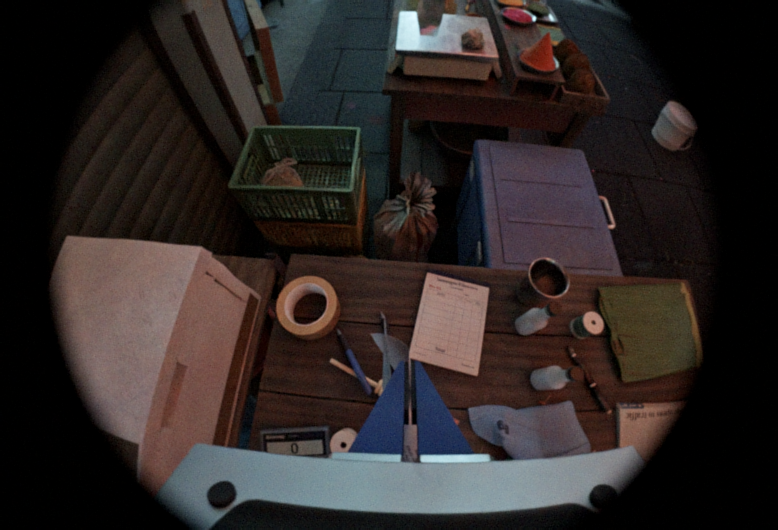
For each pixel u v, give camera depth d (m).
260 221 1.131
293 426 0.488
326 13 2.810
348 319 0.576
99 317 0.364
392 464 0.062
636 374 0.504
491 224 0.889
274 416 0.495
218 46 0.889
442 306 0.578
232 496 0.052
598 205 0.926
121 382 0.325
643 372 0.503
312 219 1.095
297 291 0.565
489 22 1.244
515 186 0.954
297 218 1.094
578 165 1.003
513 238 0.863
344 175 1.222
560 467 0.057
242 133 1.127
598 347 0.546
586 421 0.485
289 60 2.385
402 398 0.112
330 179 1.213
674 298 0.572
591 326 0.517
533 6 1.316
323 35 2.579
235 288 0.521
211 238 1.246
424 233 1.173
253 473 0.059
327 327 0.534
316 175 1.225
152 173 0.874
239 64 1.034
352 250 1.309
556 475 0.055
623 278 0.614
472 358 0.533
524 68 0.939
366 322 0.575
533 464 0.059
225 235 1.356
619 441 0.459
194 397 0.403
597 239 0.862
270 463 0.062
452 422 0.097
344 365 0.529
